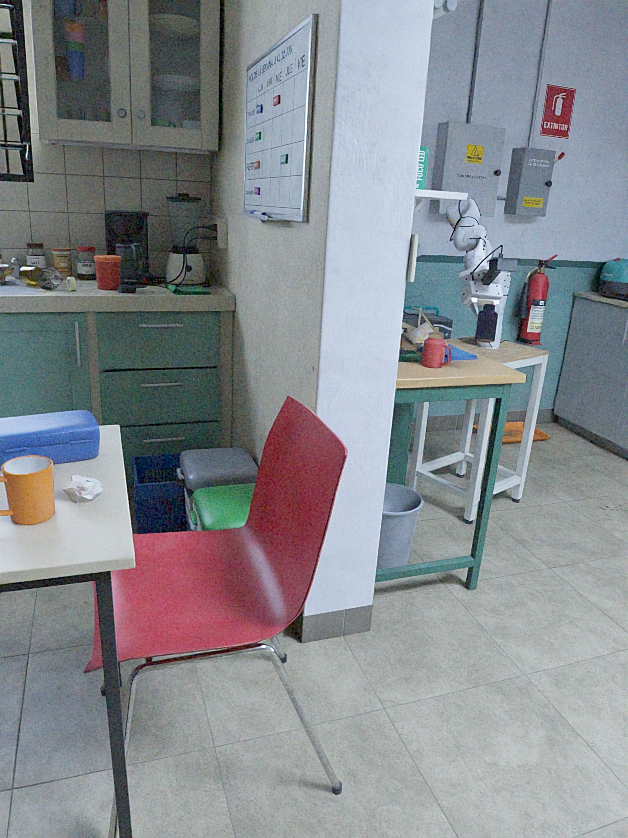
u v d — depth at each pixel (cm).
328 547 176.6
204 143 249.1
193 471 204.8
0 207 258.2
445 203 311.8
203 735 151.0
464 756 148.9
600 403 355.2
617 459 343.3
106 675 103.4
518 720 160.6
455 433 369.6
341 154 140.0
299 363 171.3
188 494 205.8
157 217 280.1
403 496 230.5
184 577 139.2
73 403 240.4
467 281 189.4
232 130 234.5
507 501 285.5
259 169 195.5
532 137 323.9
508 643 190.1
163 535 150.5
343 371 159.0
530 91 317.2
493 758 148.7
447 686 171.4
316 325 156.0
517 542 249.9
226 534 154.5
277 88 172.0
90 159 263.2
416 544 244.5
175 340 245.1
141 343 241.2
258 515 153.1
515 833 130.1
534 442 362.2
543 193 327.4
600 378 354.1
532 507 280.9
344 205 144.3
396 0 132.3
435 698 166.8
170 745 147.5
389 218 149.0
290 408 145.0
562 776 144.4
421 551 239.6
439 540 248.4
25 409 236.0
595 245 363.2
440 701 165.9
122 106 235.1
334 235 146.0
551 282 361.8
